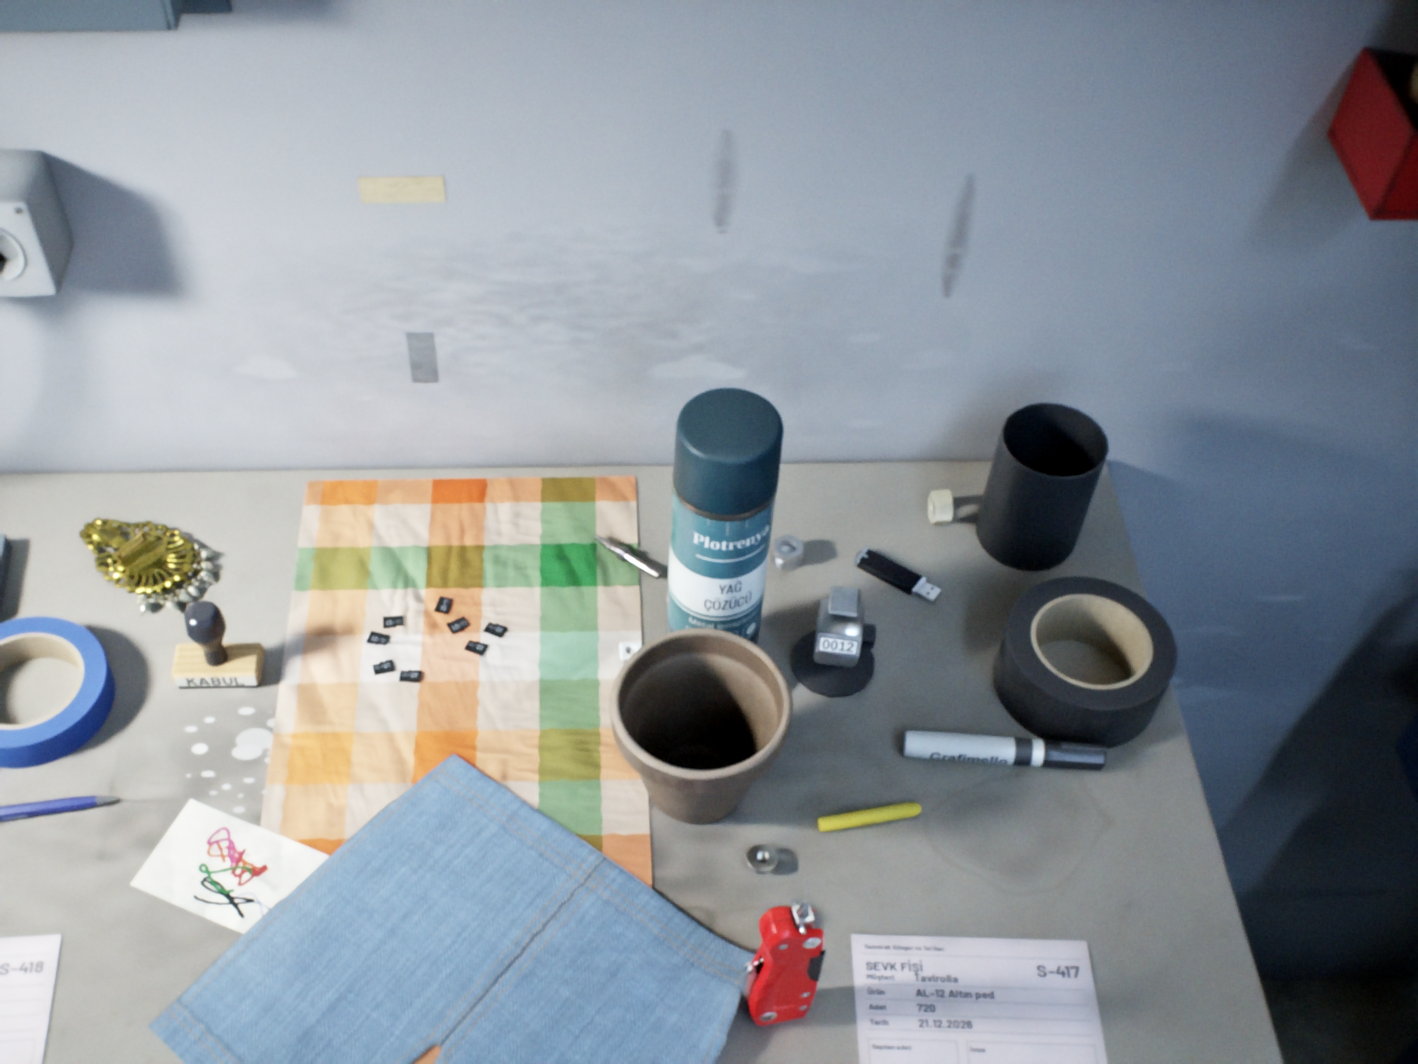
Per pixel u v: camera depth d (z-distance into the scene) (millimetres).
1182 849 1022
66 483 1217
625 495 1210
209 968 965
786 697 972
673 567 1009
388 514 1197
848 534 1188
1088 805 1042
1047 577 1162
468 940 976
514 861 1010
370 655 1115
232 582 1157
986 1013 951
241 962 967
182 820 1032
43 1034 941
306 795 1044
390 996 953
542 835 1022
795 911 860
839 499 1210
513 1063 927
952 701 1094
